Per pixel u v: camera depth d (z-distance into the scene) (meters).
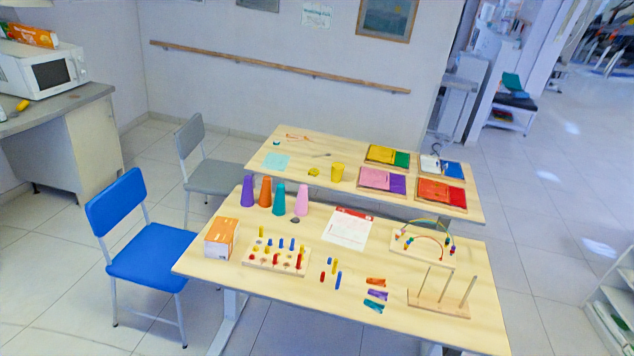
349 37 3.440
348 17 3.355
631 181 4.572
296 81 3.759
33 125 2.195
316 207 2.042
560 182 4.313
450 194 2.177
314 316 2.324
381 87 3.526
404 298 1.579
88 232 2.670
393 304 1.544
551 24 6.521
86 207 1.670
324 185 2.130
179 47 3.750
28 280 2.274
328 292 1.553
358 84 3.642
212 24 3.647
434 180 2.281
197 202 3.129
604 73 9.810
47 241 2.548
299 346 2.138
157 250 2.003
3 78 2.340
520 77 7.061
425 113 3.648
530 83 7.030
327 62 3.598
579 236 3.433
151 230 2.125
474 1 8.650
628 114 7.014
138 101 4.089
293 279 1.587
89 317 2.111
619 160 5.095
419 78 3.493
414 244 1.852
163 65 3.982
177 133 2.353
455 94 4.563
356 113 3.796
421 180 2.262
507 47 4.152
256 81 3.851
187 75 3.982
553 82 8.566
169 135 4.045
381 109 3.720
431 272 1.732
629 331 2.389
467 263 1.817
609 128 6.218
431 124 5.317
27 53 2.333
